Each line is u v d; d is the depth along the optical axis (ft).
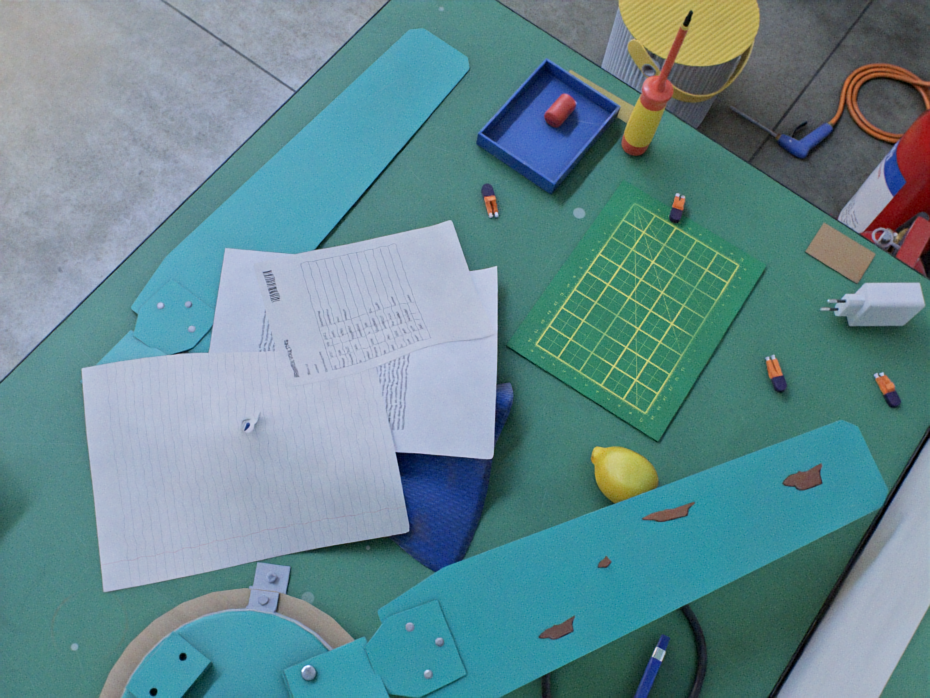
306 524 3.184
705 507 3.045
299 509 3.179
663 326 3.573
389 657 2.818
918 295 3.514
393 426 3.255
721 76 6.543
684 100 6.501
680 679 3.151
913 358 3.615
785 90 7.311
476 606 2.888
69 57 6.937
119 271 3.495
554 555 2.951
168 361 3.350
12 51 6.919
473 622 2.877
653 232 3.706
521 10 7.383
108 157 6.683
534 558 2.941
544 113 3.854
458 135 3.801
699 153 3.856
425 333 3.424
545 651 2.886
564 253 3.656
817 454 3.131
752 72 7.345
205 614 2.935
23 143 6.671
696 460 3.413
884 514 3.410
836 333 3.626
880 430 3.505
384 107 3.810
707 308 3.612
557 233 3.684
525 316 3.555
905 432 3.509
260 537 3.183
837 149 7.161
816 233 3.769
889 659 2.530
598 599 2.939
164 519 3.192
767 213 3.784
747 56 6.630
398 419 3.266
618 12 6.555
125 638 3.066
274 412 3.224
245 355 3.394
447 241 3.627
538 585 2.925
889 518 3.327
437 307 3.512
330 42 7.150
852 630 2.929
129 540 3.169
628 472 3.204
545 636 2.893
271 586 3.145
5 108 6.755
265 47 7.092
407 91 3.845
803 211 3.800
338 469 3.165
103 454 3.245
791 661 3.199
